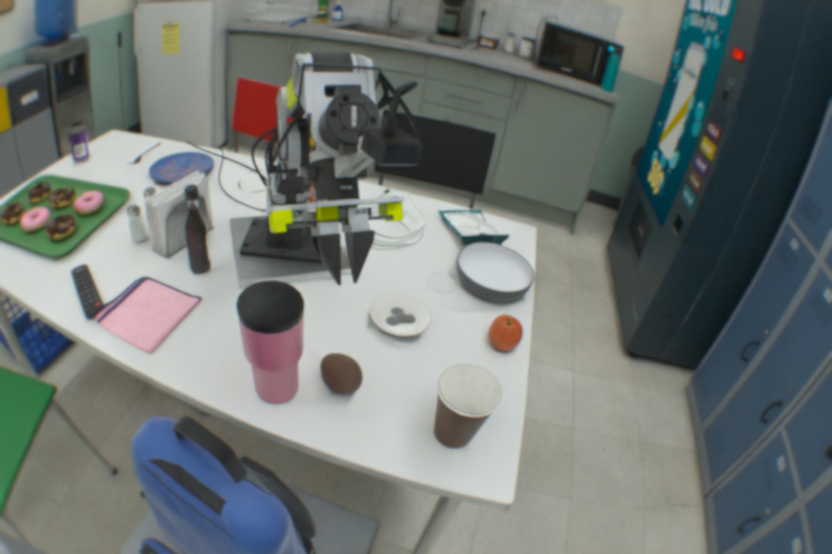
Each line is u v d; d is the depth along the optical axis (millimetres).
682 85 1719
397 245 1038
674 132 1773
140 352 687
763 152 1242
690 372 1866
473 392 659
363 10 2853
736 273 1518
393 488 1312
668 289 1654
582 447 1501
